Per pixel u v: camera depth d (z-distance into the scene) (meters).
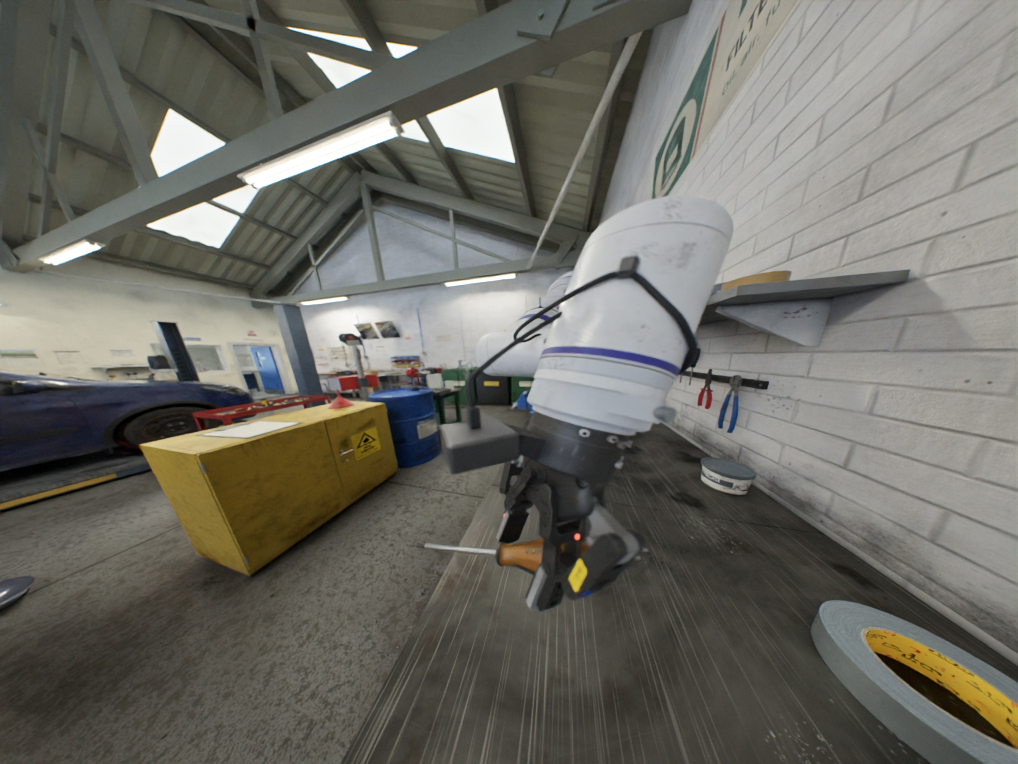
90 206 3.241
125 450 2.428
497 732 0.199
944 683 0.217
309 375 2.766
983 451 0.267
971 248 0.277
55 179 2.397
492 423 0.141
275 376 6.480
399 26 1.763
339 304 5.630
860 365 0.379
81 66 2.291
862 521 0.373
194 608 0.864
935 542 0.300
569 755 0.187
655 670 0.235
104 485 1.781
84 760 0.537
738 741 0.191
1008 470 0.252
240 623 0.810
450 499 1.484
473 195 3.789
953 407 0.288
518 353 0.283
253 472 0.946
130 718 0.599
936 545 0.299
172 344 3.496
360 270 5.205
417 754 0.189
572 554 0.141
